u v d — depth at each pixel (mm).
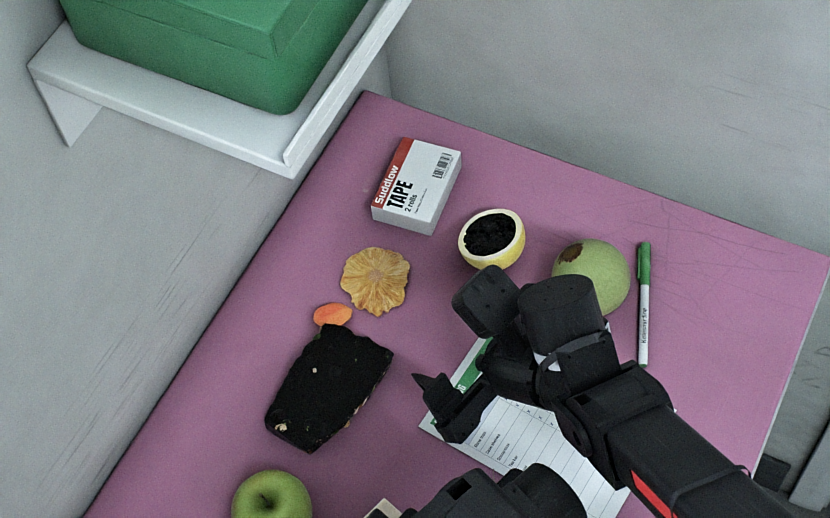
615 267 1197
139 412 1213
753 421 1185
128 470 1198
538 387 989
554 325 934
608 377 946
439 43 1406
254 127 811
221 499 1176
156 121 828
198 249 1203
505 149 1378
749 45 1178
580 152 1447
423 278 1294
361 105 1425
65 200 962
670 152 1367
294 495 1106
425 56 1438
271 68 769
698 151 1342
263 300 1292
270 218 1335
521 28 1316
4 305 938
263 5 747
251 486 1113
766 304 1252
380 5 863
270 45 745
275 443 1203
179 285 1194
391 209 1310
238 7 747
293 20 760
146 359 1186
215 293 1275
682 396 1203
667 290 1268
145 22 790
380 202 1316
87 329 1064
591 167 1460
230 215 1241
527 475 920
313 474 1184
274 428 1190
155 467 1198
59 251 980
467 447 1187
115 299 1090
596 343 935
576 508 905
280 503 1104
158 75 841
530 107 1422
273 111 807
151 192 1080
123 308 1109
